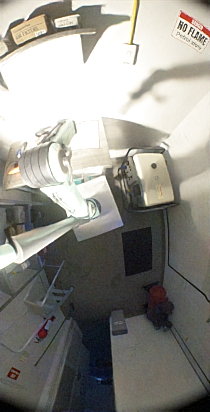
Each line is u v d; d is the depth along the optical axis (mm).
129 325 845
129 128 742
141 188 841
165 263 1142
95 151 548
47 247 1165
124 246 1296
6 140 522
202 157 484
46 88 275
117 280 1238
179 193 871
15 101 265
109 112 551
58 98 367
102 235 1322
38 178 100
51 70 180
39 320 549
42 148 87
